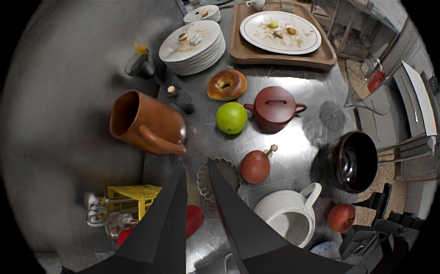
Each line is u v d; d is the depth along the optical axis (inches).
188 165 12.44
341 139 6.85
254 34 12.99
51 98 3.86
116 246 6.92
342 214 6.02
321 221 7.99
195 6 22.21
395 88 13.33
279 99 9.12
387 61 23.41
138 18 10.23
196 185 11.74
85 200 5.53
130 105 9.43
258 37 12.78
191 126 13.43
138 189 9.96
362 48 30.70
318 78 11.24
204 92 14.12
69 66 4.80
